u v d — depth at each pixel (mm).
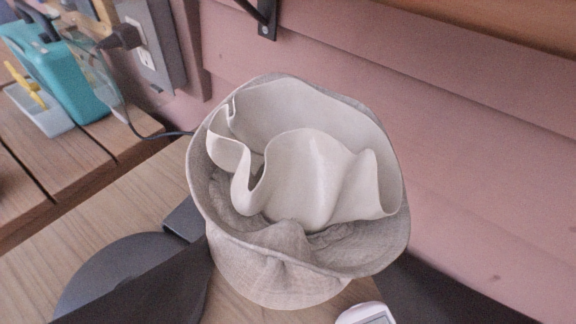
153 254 312
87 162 474
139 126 539
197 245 124
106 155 486
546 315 277
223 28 335
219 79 409
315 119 135
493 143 218
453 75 200
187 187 402
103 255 308
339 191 99
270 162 104
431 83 211
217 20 335
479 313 73
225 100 121
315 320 297
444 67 201
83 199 494
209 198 108
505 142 213
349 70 262
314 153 105
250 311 300
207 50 372
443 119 232
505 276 283
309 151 107
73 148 494
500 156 220
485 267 292
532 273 265
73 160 476
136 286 90
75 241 342
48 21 425
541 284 265
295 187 113
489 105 196
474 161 234
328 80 281
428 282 89
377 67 245
